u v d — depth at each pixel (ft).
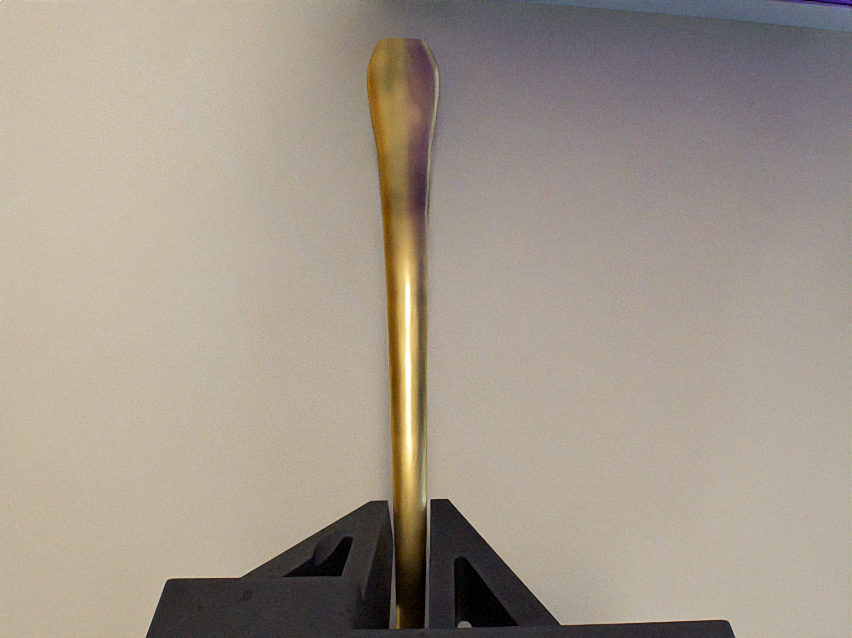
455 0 0.563
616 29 0.569
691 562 0.554
